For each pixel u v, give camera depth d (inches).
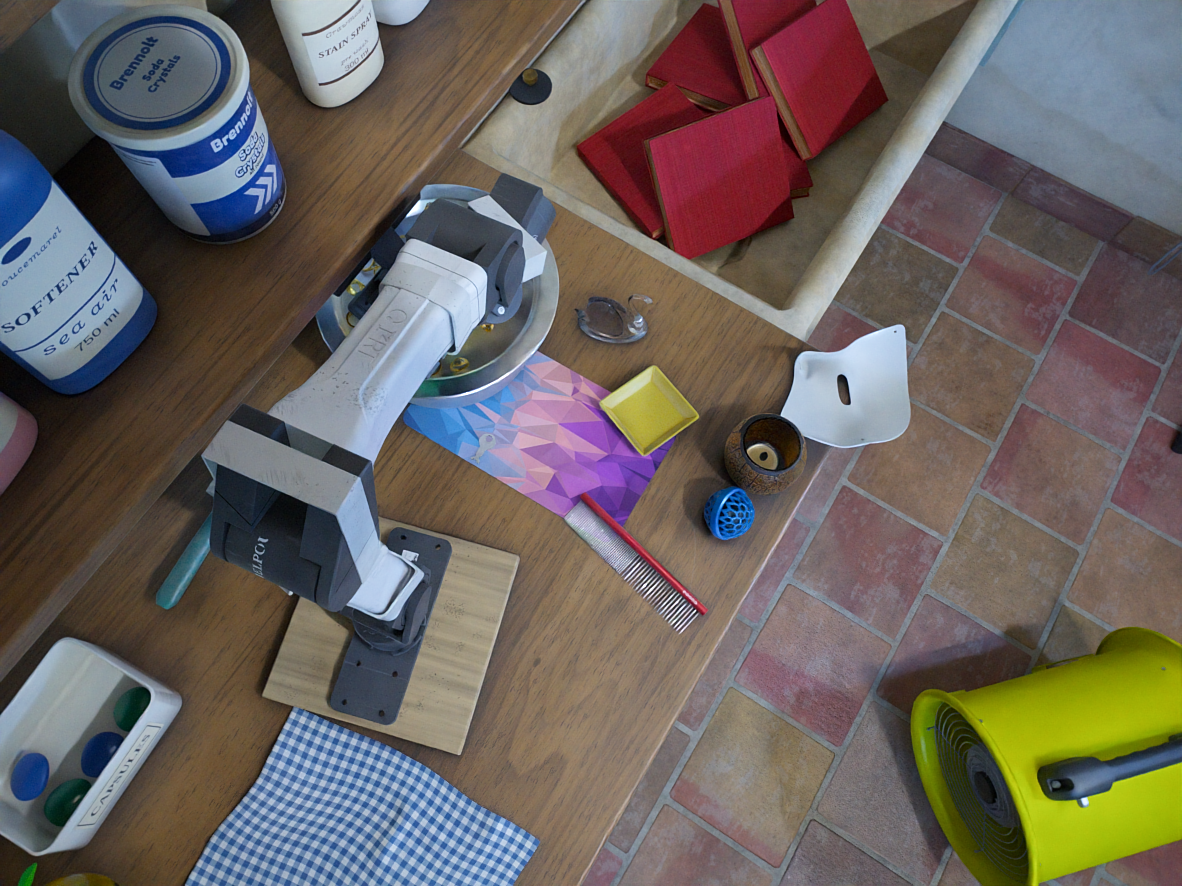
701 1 62.68
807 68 55.34
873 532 76.71
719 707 71.35
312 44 25.61
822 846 67.91
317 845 35.02
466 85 28.60
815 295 45.99
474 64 28.91
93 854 34.78
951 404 81.08
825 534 76.57
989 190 89.40
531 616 38.34
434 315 23.95
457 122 28.09
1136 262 86.81
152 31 22.73
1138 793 55.50
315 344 42.69
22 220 19.46
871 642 73.40
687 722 70.90
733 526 38.38
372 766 36.06
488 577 38.17
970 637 73.72
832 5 56.29
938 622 74.10
